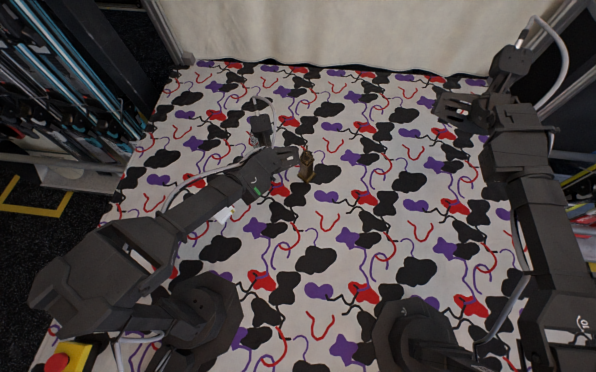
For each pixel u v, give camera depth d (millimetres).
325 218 747
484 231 724
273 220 747
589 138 1540
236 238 724
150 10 853
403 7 814
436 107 466
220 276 680
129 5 2568
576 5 697
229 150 857
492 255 694
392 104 936
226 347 601
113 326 263
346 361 593
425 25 845
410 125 893
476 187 784
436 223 736
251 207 765
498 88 414
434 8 796
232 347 608
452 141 861
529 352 244
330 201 770
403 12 827
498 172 316
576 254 267
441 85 975
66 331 237
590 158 1254
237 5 852
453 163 823
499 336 611
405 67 998
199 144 869
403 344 537
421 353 464
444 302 645
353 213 753
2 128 1187
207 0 854
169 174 819
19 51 791
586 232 1093
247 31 928
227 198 393
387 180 799
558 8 741
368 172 813
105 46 812
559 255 267
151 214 760
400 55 951
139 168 831
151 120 918
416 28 854
